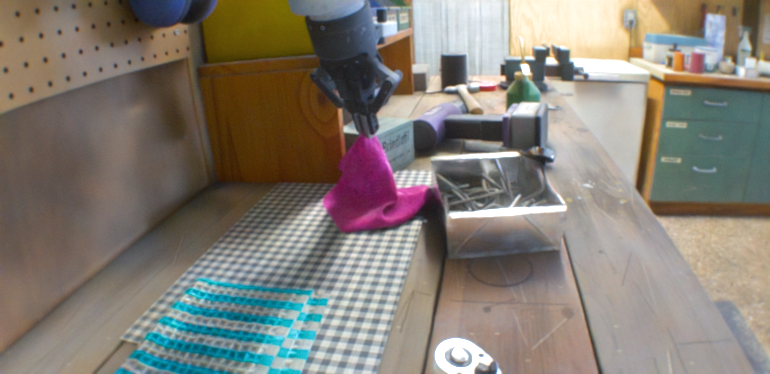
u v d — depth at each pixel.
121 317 0.397
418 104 1.200
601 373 0.308
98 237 0.474
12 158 0.352
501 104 1.155
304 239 0.531
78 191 0.443
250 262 0.487
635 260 0.442
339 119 0.650
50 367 0.322
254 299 0.403
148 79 0.554
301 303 0.396
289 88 0.644
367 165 0.582
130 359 0.319
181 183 0.639
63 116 0.416
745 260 1.842
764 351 1.283
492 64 2.931
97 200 0.473
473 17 2.833
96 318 0.393
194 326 0.366
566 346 0.338
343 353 0.348
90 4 0.414
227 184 0.726
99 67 0.440
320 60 0.523
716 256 1.912
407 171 0.724
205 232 0.566
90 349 0.350
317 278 0.453
